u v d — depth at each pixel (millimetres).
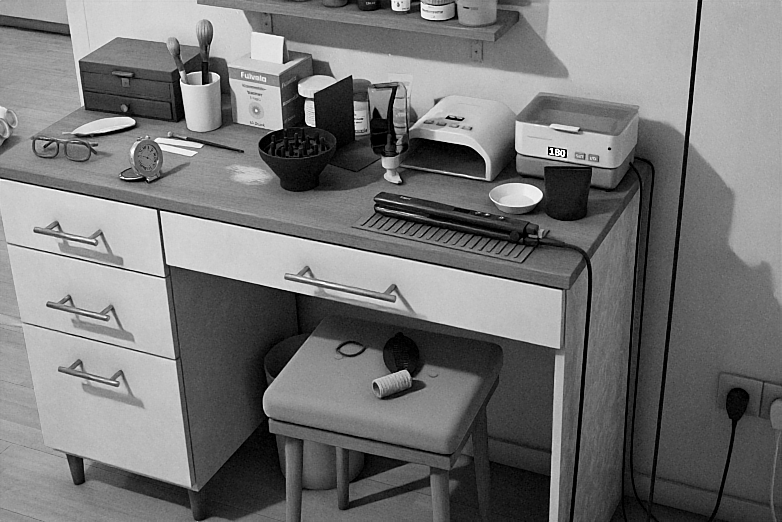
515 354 2757
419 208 2193
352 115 2496
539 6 2388
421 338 2484
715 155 2374
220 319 2631
